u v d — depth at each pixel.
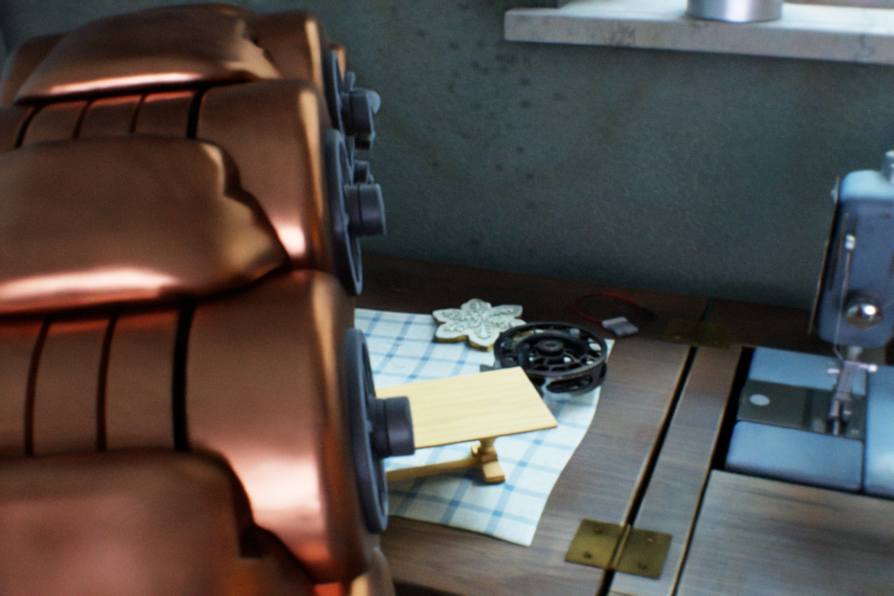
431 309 0.896
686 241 0.944
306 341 0.183
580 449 0.693
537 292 0.922
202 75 0.240
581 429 0.714
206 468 0.170
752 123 0.861
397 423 0.209
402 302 0.911
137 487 0.164
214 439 0.175
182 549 0.163
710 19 0.806
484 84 0.934
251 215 0.208
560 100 0.915
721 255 0.939
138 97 0.235
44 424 0.176
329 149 0.235
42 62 0.258
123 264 0.188
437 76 0.947
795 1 0.876
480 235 1.025
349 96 0.306
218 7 0.313
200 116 0.223
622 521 0.620
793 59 0.819
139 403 0.177
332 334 0.188
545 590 0.565
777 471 0.654
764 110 0.851
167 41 0.247
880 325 0.632
